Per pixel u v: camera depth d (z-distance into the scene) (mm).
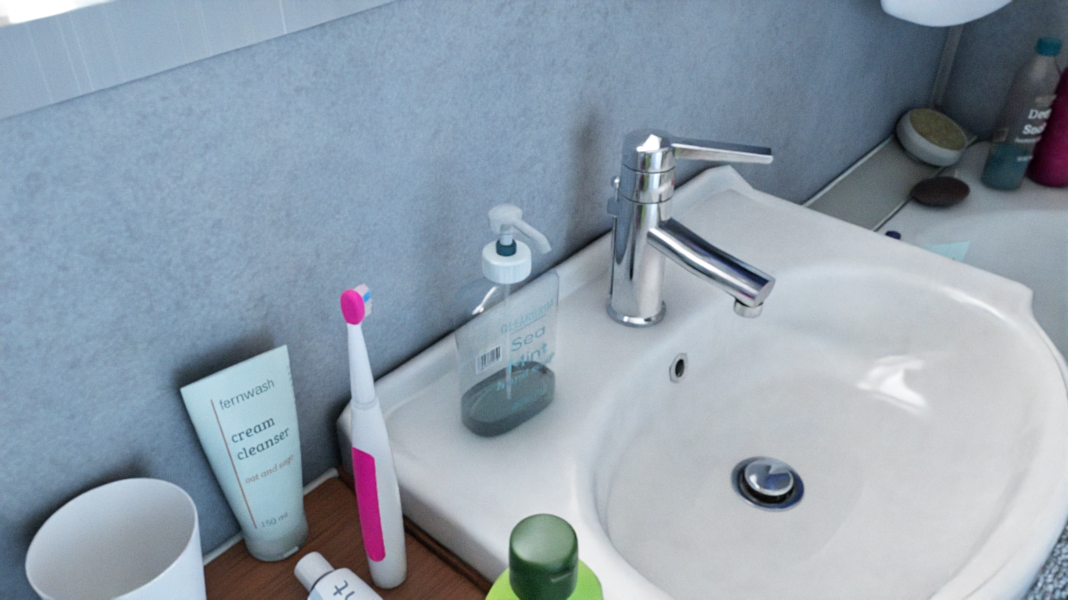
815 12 1078
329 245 621
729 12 920
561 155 792
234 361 597
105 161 476
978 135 1563
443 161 677
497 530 609
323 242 616
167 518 559
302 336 636
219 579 631
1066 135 1360
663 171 717
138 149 487
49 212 464
